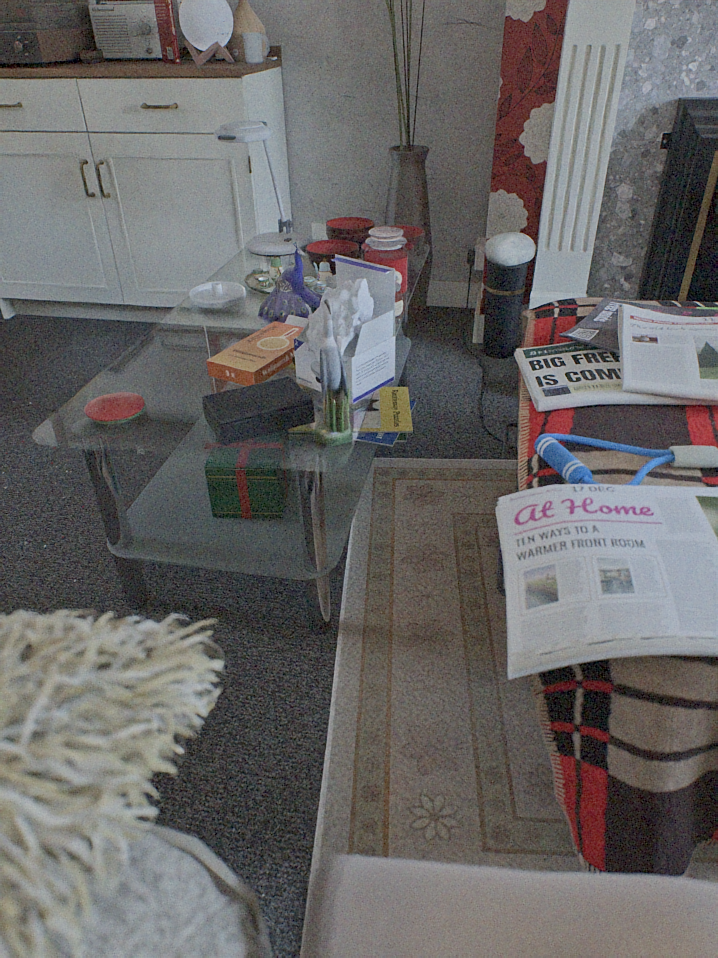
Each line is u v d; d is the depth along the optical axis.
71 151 2.155
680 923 0.361
